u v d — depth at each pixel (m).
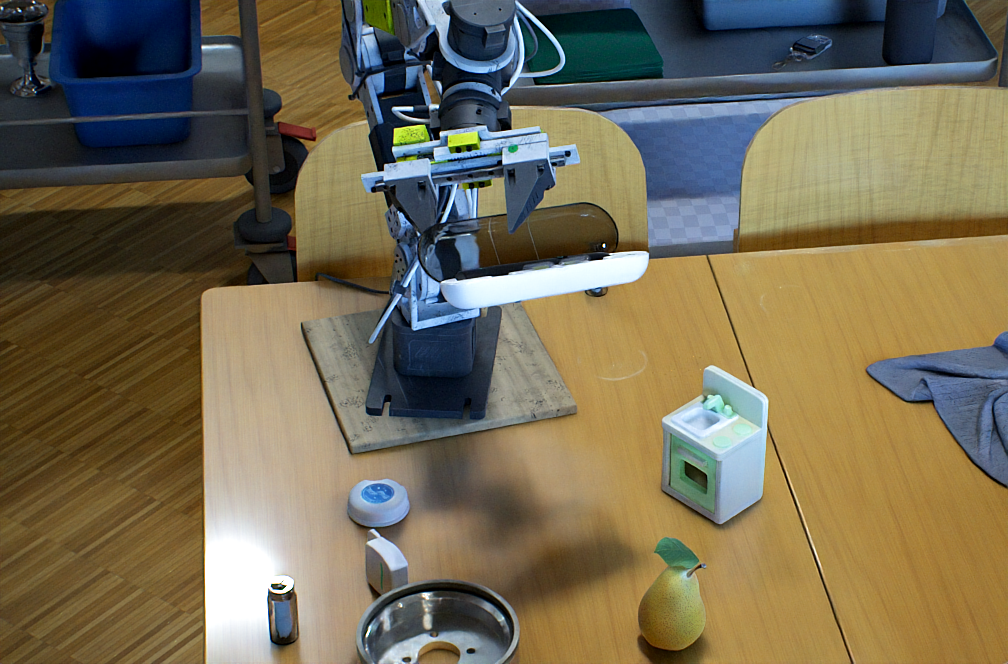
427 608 2.215
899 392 2.554
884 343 2.644
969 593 2.281
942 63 3.583
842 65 3.612
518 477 2.416
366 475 2.412
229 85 4.047
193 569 3.420
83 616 3.329
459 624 2.206
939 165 2.899
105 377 3.820
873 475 2.436
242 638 2.198
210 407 2.506
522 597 2.257
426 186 2.141
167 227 4.217
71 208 4.263
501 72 2.237
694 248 3.694
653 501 2.388
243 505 2.366
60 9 3.960
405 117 2.231
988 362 2.609
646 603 2.173
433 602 2.213
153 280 4.069
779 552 2.325
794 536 2.347
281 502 2.371
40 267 4.094
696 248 3.695
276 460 2.430
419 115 2.476
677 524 2.358
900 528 2.363
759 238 2.869
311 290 2.704
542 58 3.543
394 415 2.480
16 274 4.073
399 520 2.347
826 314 2.692
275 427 2.479
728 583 2.283
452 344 2.502
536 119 2.790
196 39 3.884
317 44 4.842
